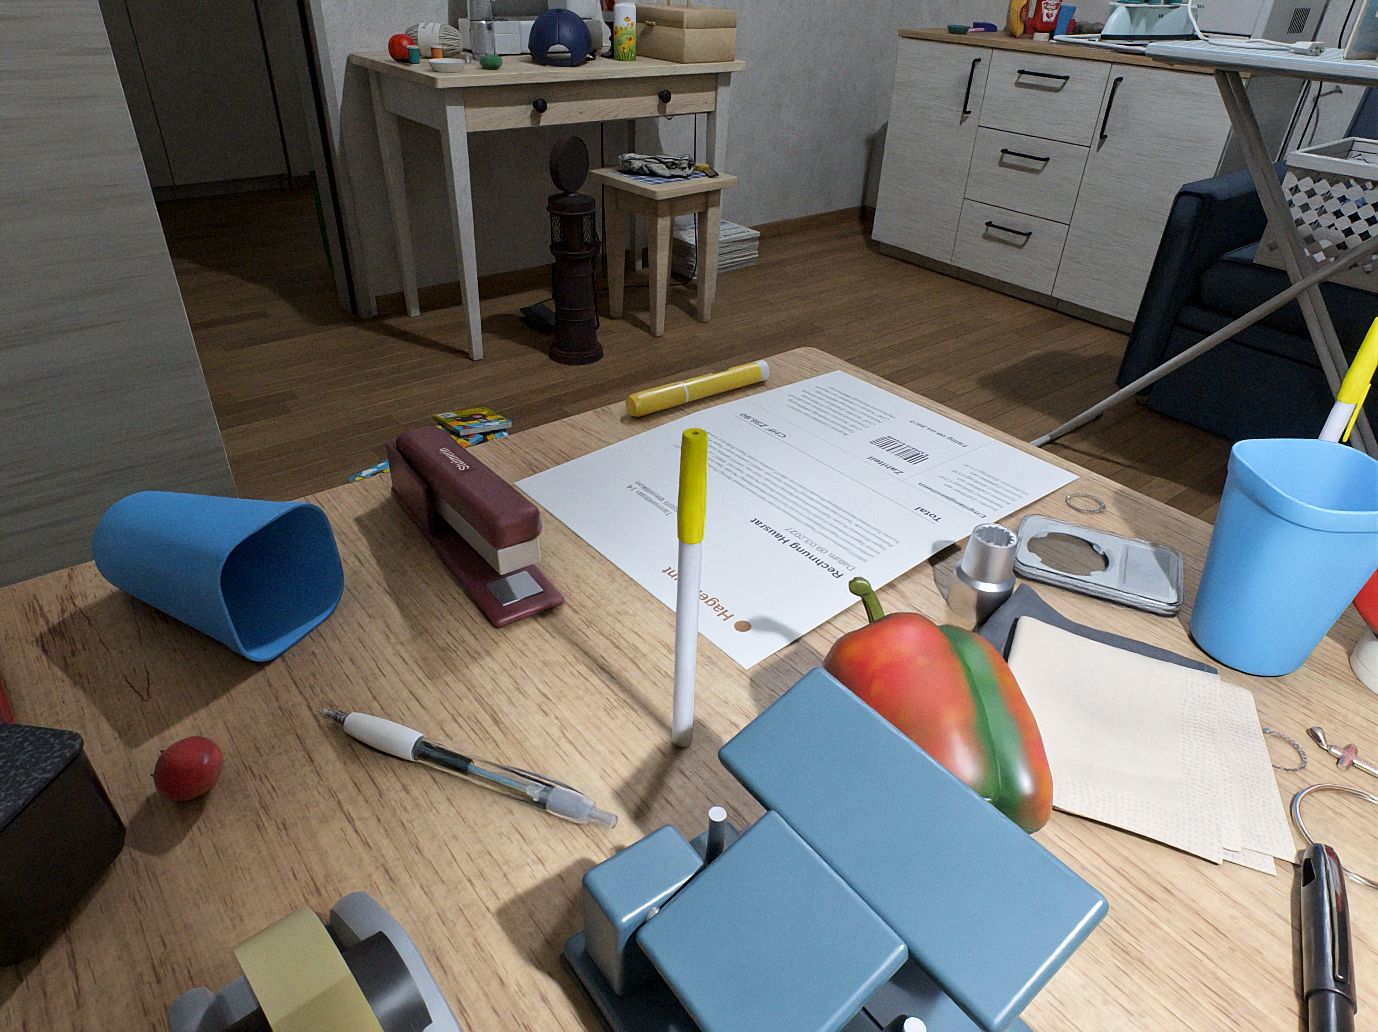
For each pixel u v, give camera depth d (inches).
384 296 109.28
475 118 87.17
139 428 27.39
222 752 14.09
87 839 11.52
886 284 128.04
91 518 27.67
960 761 11.41
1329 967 11.19
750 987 9.16
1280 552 14.87
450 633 16.70
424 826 13.07
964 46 117.08
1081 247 113.44
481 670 15.89
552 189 117.80
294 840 12.79
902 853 9.74
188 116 146.26
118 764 13.82
